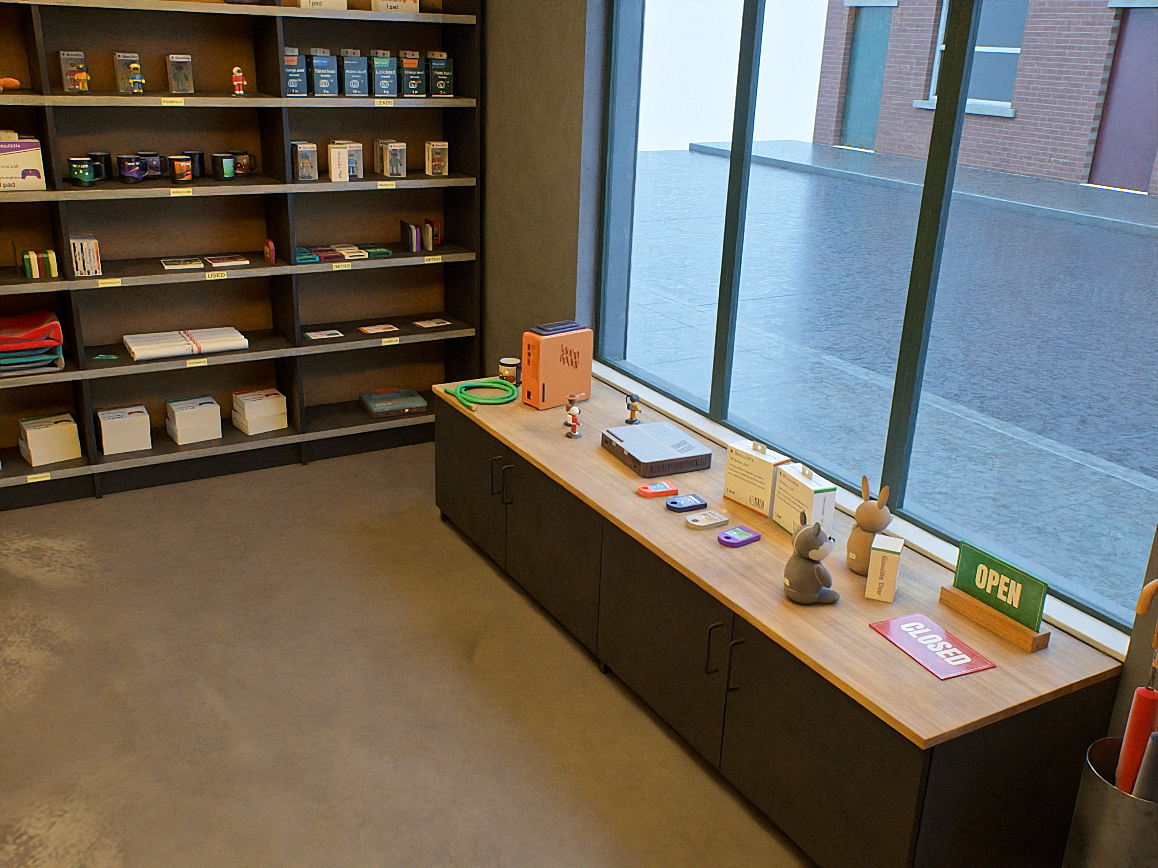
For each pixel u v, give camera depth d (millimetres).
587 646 3319
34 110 4111
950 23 2692
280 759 2879
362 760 2885
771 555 2858
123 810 2683
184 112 4367
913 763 2191
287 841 2600
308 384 4983
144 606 3581
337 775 2826
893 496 3081
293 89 4349
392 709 3099
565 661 3360
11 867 2503
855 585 2722
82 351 4136
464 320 5025
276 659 3316
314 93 4396
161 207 4434
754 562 2817
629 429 3541
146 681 3189
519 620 3578
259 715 3053
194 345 4392
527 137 4416
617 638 3152
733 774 2743
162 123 4339
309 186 4366
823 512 2886
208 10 4296
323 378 5010
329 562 3907
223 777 2806
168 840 2593
